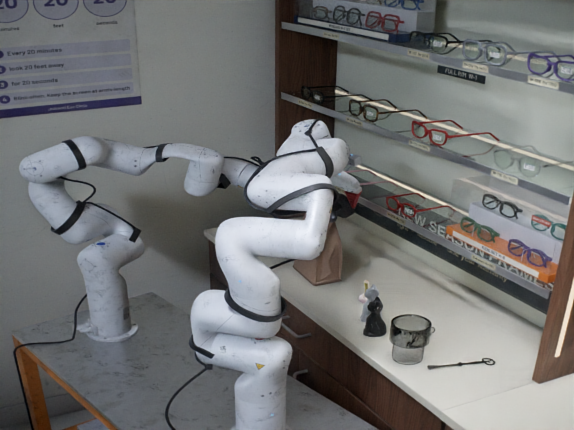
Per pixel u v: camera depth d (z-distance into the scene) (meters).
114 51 2.144
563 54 1.580
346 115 2.016
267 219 1.382
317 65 2.303
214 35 2.251
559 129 1.643
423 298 1.988
